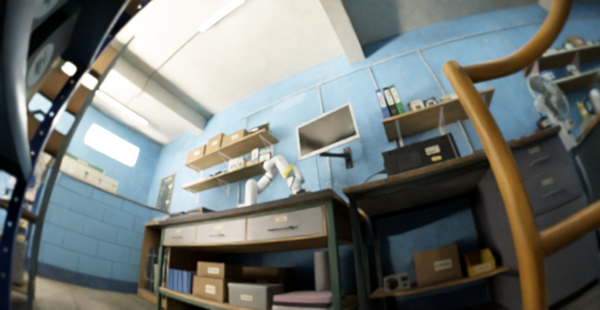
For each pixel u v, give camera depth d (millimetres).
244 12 1982
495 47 1501
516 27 1399
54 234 1130
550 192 541
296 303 899
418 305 1141
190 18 1940
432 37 1957
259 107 2888
